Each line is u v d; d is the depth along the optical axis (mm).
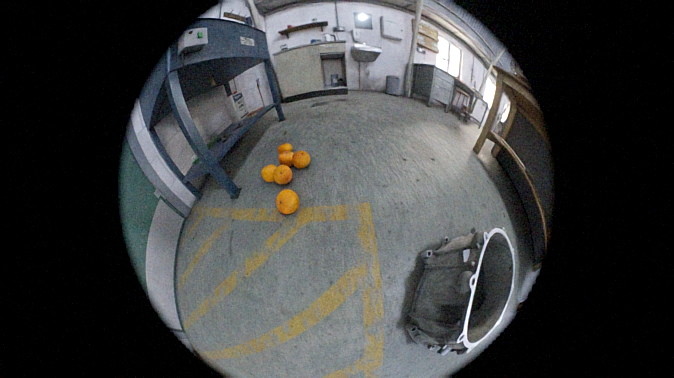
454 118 1139
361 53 970
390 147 525
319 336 129
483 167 420
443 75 731
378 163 459
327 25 624
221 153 316
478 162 453
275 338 105
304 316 169
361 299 196
